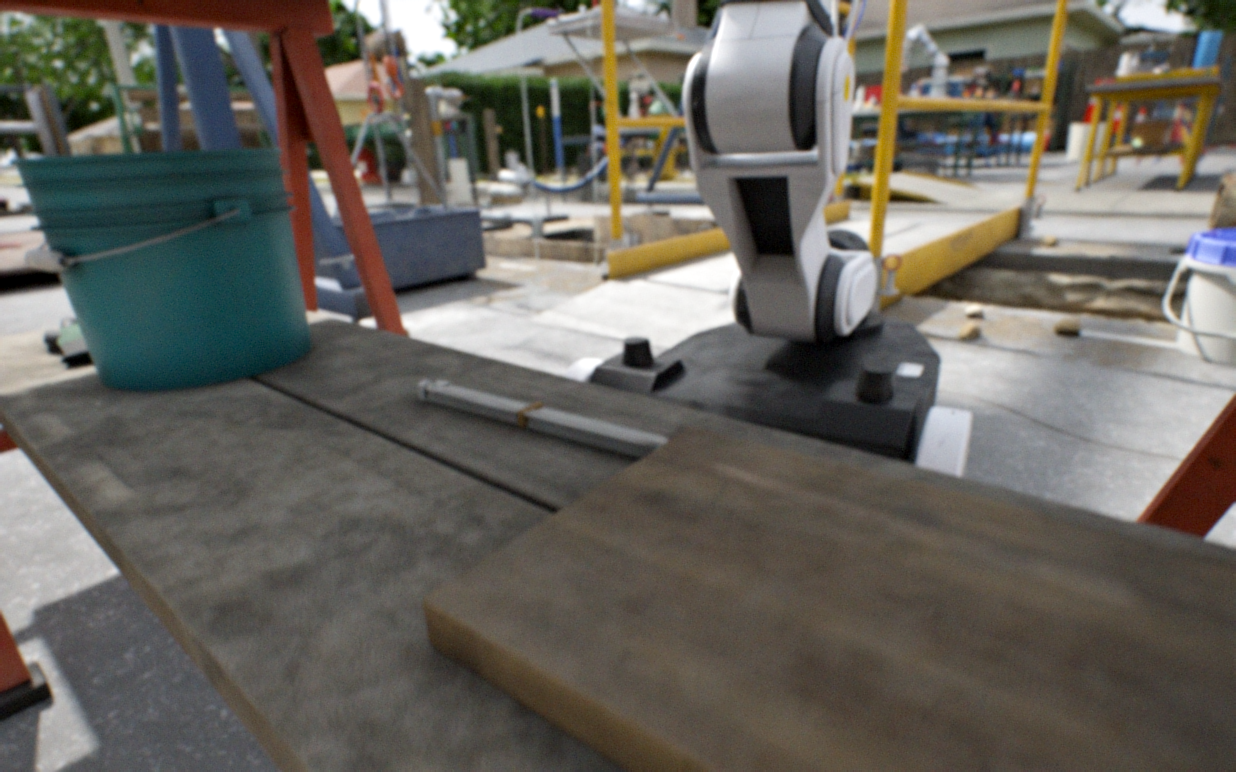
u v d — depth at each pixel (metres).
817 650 0.267
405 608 0.350
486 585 0.316
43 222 0.658
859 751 0.222
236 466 0.523
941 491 0.380
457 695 0.293
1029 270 2.981
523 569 0.327
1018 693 0.242
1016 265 3.011
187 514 0.455
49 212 0.643
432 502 0.455
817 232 0.978
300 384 0.707
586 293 2.357
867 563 0.319
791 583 0.308
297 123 1.054
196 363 0.704
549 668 0.265
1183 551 0.317
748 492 0.388
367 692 0.297
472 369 0.729
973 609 0.285
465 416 0.601
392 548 0.404
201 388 0.709
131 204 0.635
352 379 0.715
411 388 0.679
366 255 1.013
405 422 0.593
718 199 0.921
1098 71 12.332
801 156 0.890
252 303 0.724
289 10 0.956
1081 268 2.857
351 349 0.827
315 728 0.279
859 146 8.424
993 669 0.253
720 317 1.975
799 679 0.253
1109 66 12.211
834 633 0.276
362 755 0.266
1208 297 1.522
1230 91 11.301
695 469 0.419
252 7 0.920
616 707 0.245
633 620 0.289
